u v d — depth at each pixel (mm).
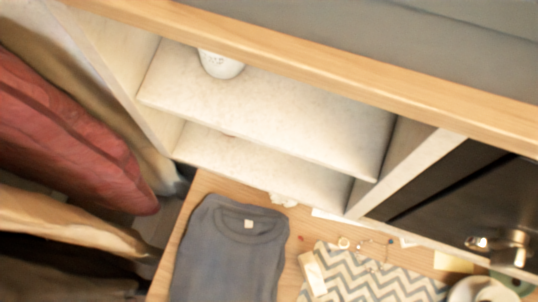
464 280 952
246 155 750
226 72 521
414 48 263
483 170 393
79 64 559
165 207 1952
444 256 1035
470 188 429
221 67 508
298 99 533
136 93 532
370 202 597
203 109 528
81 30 385
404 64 282
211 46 301
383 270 1026
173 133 719
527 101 279
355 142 523
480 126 281
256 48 288
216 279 994
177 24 291
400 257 1034
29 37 513
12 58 448
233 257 1004
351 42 276
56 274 661
